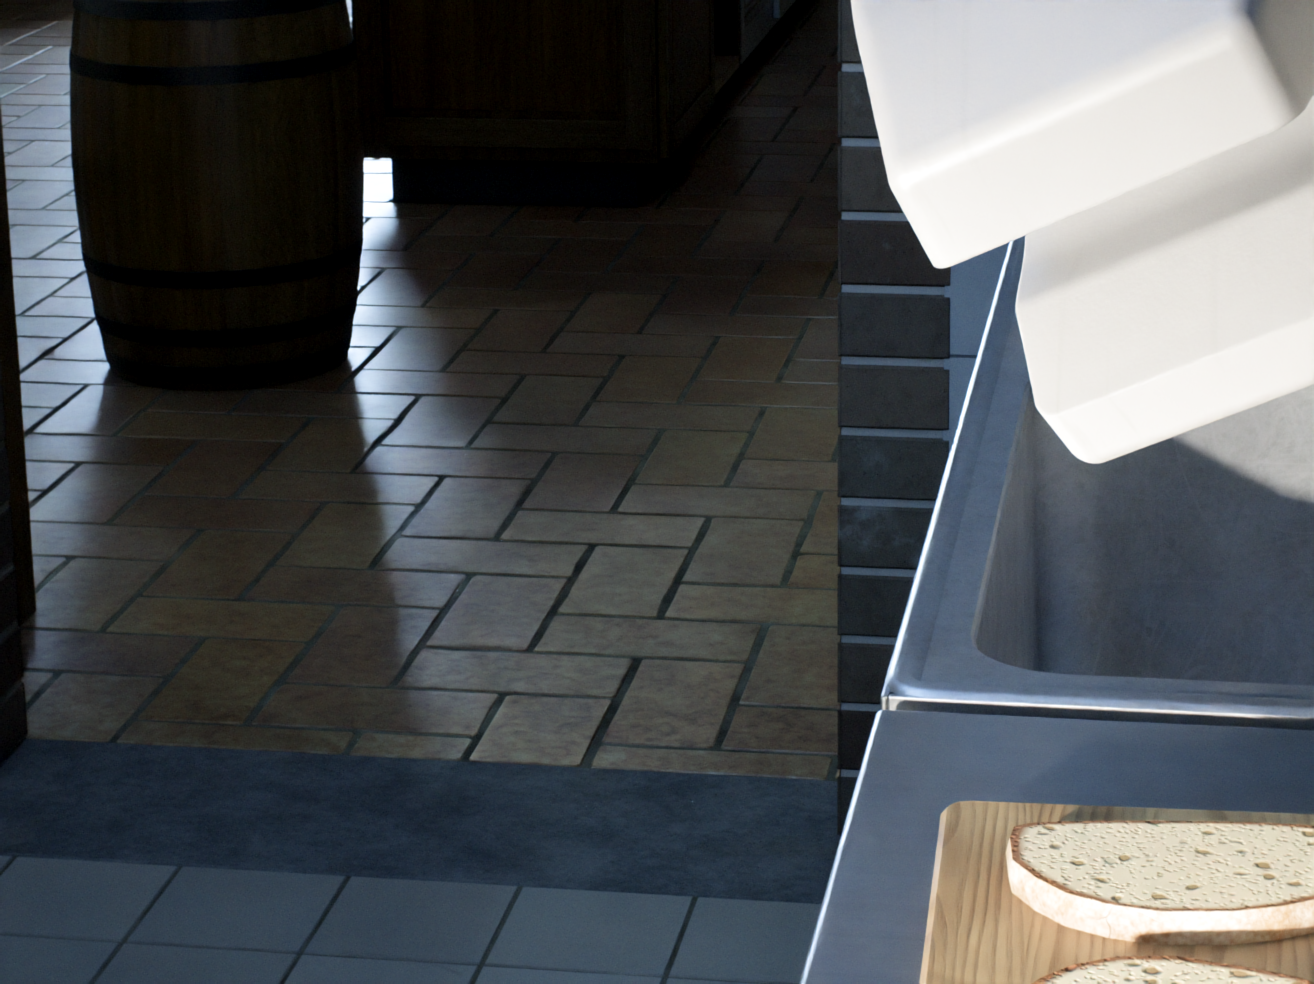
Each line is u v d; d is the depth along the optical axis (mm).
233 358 5546
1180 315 475
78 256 6602
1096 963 1143
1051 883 1210
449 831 3699
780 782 3825
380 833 3697
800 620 4380
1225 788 1384
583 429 5305
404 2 6906
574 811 3750
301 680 4186
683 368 5668
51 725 4044
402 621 4401
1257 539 2071
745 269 6394
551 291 6250
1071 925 1203
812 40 9109
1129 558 2088
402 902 3513
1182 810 1309
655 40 6837
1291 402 2046
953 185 455
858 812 1365
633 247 6601
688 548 4696
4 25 9618
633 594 4496
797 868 3583
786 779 3834
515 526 4804
